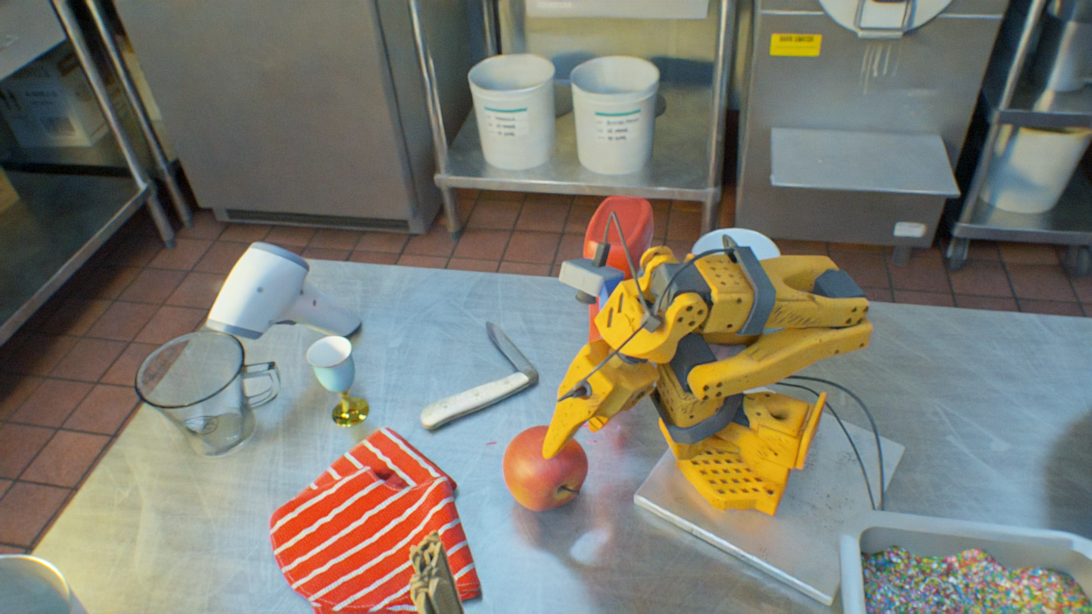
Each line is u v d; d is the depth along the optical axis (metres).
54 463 1.882
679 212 2.501
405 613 0.580
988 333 0.763
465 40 2.663
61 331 2.250
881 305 0.802
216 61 2.106
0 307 1.961
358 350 0.800
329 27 1.977
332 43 2.005
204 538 0.643
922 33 1.765
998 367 0.729
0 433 1.966
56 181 2.416
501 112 2.172
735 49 2.577
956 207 2.176
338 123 2.163
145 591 0.609
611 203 0.676
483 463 0.683
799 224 2.156
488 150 2.298
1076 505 0.615
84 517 0.665
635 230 0.644
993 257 2.241
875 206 2.075
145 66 2.159
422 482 0.659
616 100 2.083
